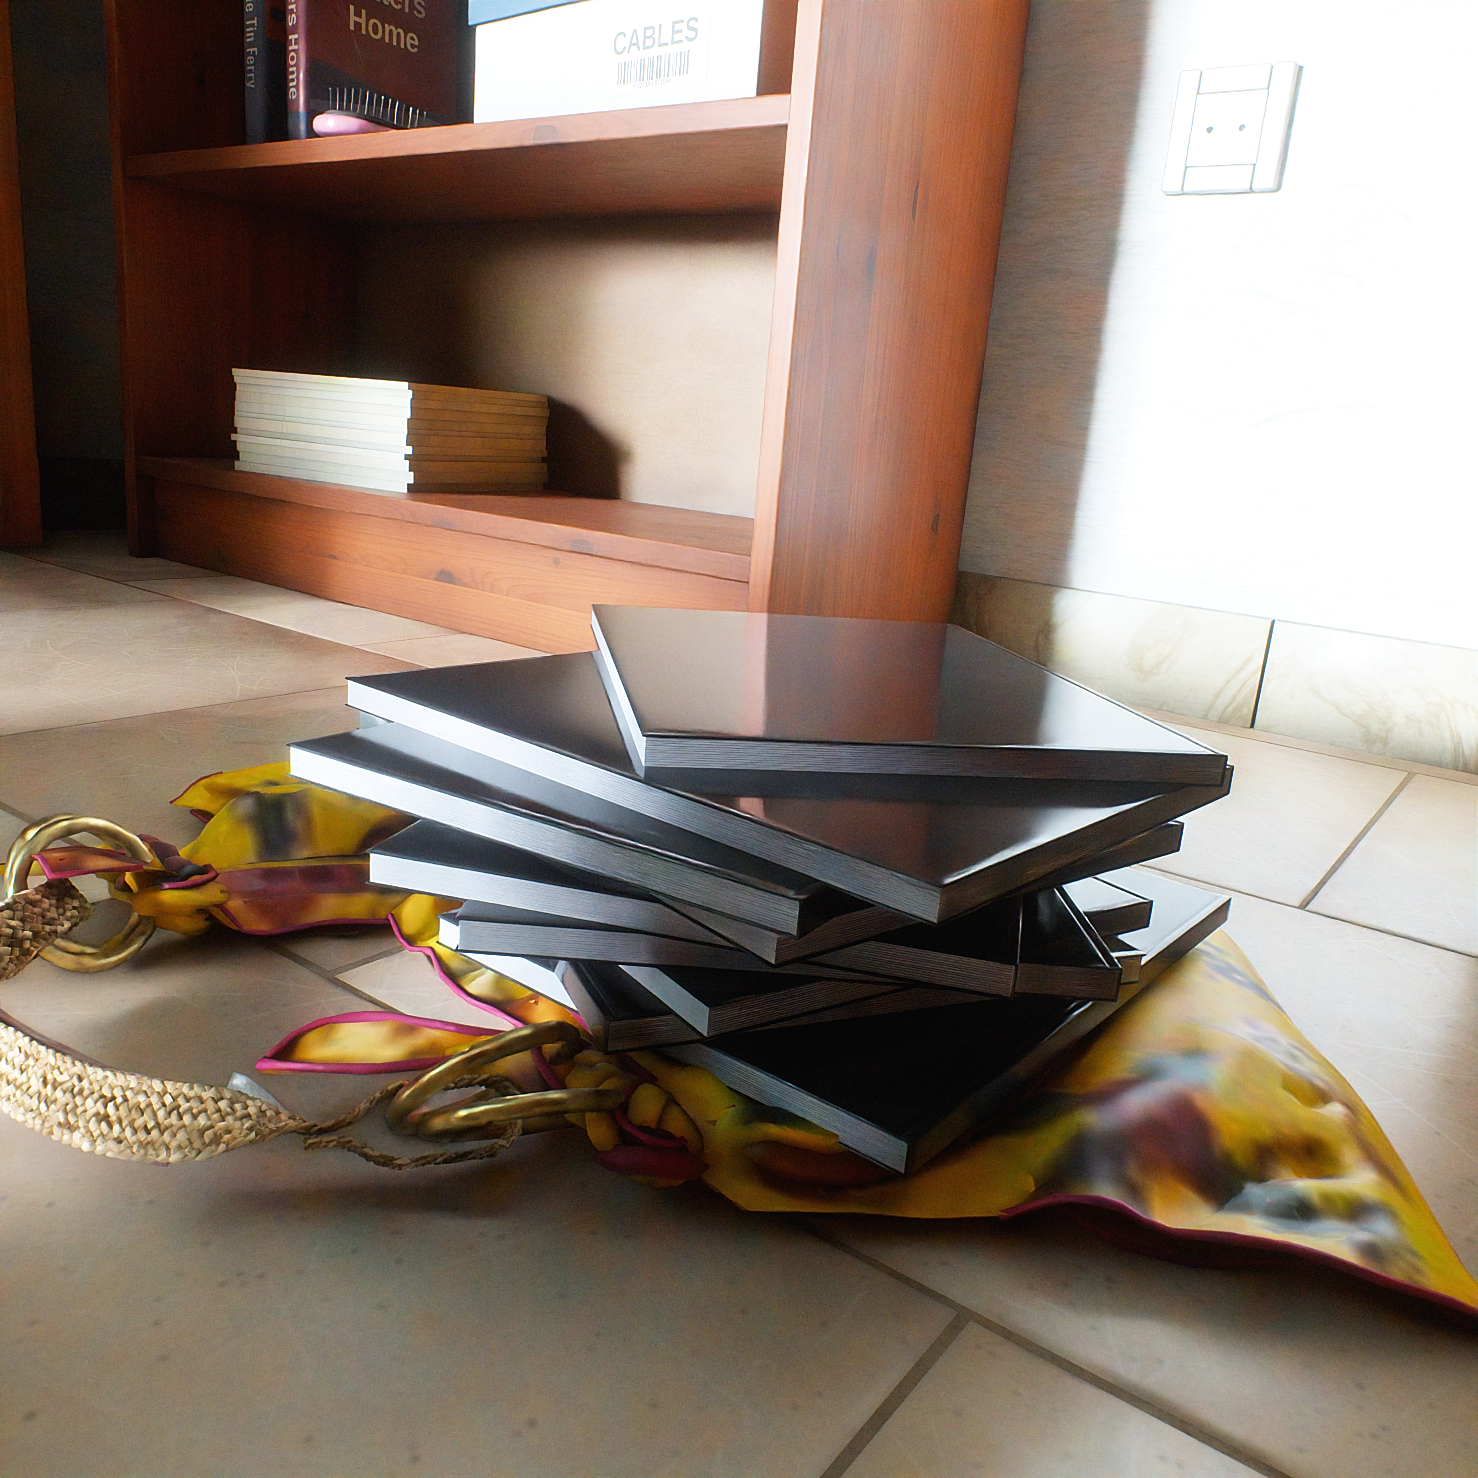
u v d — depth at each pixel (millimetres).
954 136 830
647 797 310
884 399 831
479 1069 311
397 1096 275
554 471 1213
